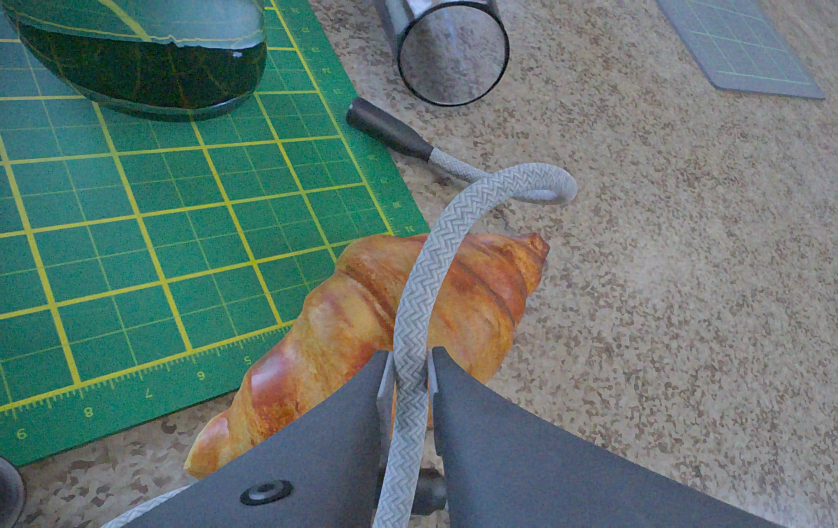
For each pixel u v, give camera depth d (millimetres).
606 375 200
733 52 431
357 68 214
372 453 62
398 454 101
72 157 141
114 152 147
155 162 152
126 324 129
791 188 365
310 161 178
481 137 231
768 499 210
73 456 114
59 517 109
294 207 166
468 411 64
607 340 209
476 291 135
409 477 101
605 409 192
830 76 546
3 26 149
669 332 230
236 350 138
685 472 196
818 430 248
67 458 114
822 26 634
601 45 328
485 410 64
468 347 132
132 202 143
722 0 483
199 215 150
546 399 181
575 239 229
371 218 179
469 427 59
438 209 199
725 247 286
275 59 192
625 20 364
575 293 213
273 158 171
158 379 126
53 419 114
